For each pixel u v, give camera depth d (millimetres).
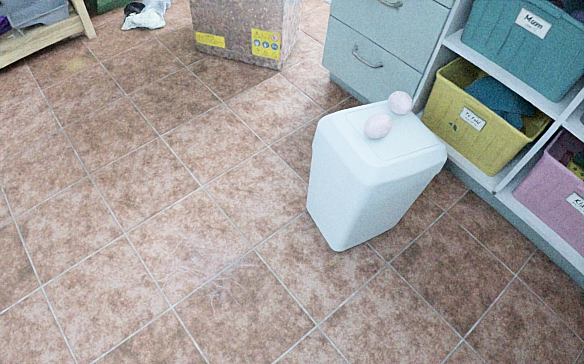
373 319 1074
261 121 1510
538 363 988
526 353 1006
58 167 1382
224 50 1694
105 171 1370
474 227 1241
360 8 1206
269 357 1017
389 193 880
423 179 913
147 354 1019
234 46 1654
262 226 1243
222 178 1352
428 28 1040
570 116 874
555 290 1110
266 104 1565
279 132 1477
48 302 1097
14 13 1637
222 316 1079
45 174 1364
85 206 1286
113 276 1145
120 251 1192
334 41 1402
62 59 1756
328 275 1149
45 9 1727
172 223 1249
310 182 1106
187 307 1094
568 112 844
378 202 909
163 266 1164
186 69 1693
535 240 1191
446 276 1145
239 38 1606
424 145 863
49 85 1648
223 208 1282
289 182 1343
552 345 1014
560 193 1004
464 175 1319
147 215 1266
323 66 1540
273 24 1487
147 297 1109
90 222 1251
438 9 978
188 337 1046
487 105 1168
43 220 1254
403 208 1068
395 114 919
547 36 811
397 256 1186
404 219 1258
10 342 1023
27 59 1770
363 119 889
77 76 1678
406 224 1248
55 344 1026
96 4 1900
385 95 1342
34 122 1517
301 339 1046
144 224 1247
